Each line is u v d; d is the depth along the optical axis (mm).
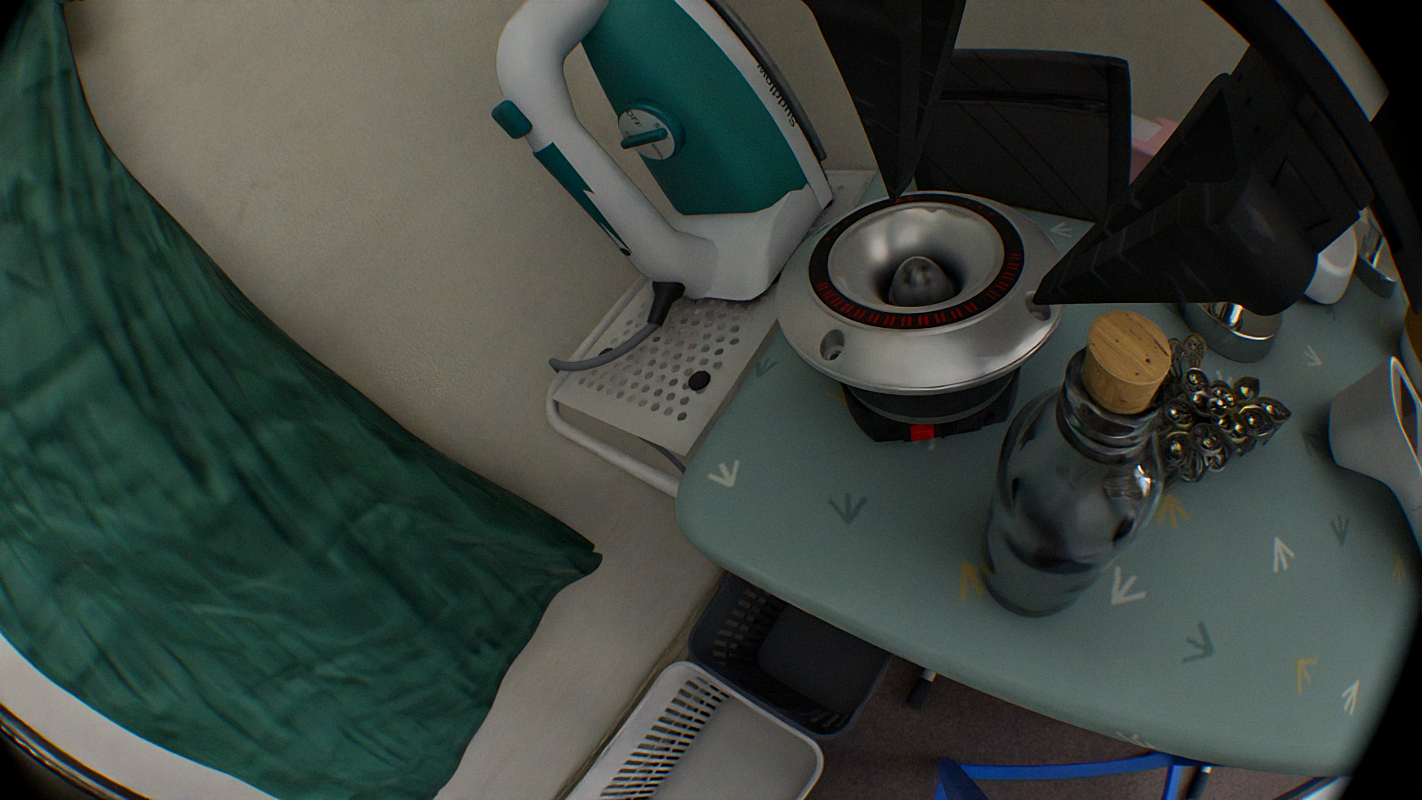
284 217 273
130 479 149
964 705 653
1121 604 92
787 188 286
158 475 167
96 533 128
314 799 250
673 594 763
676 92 232
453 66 337
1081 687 85
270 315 284
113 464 138
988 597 118
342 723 294
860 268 149
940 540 138
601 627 651
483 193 400
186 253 170
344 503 309
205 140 197
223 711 200
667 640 784
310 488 284
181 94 163
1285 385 78
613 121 481
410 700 347
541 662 577
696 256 286
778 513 174
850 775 664
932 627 122
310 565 264
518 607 455
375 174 321
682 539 745
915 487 154
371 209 328
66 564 104
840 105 356
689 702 792
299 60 233
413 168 344
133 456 151
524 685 562
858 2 54
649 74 224
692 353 291
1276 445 74
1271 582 56
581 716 662
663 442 255
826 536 159
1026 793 476
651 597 721
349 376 348
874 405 152
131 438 150
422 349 395
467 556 403
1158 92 160
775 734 779
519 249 444
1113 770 349
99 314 123
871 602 137
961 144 203
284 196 267
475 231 405
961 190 227
